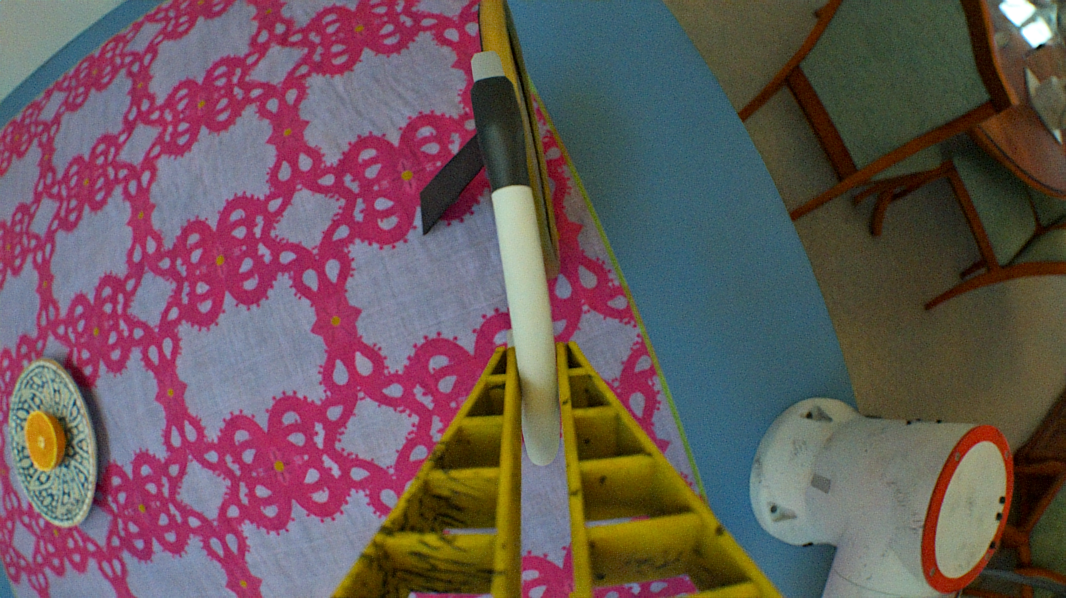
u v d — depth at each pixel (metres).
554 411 0.093
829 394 0.403
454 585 0.059
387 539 0.055
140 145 0.408
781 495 0.343
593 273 0.407
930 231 1.436
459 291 0.400
